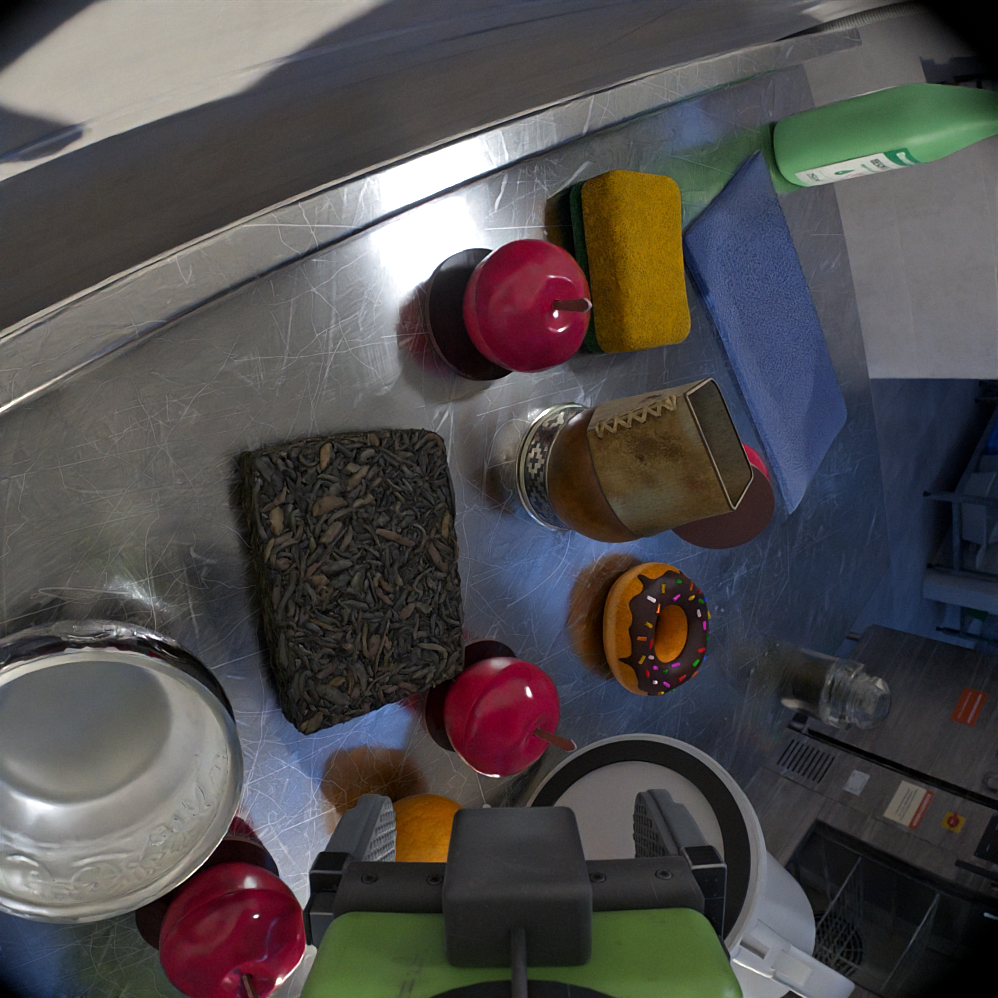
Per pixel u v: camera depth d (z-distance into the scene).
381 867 0.158
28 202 0.189
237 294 0.237
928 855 1.694
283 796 0.299
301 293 0.271
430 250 0.306
